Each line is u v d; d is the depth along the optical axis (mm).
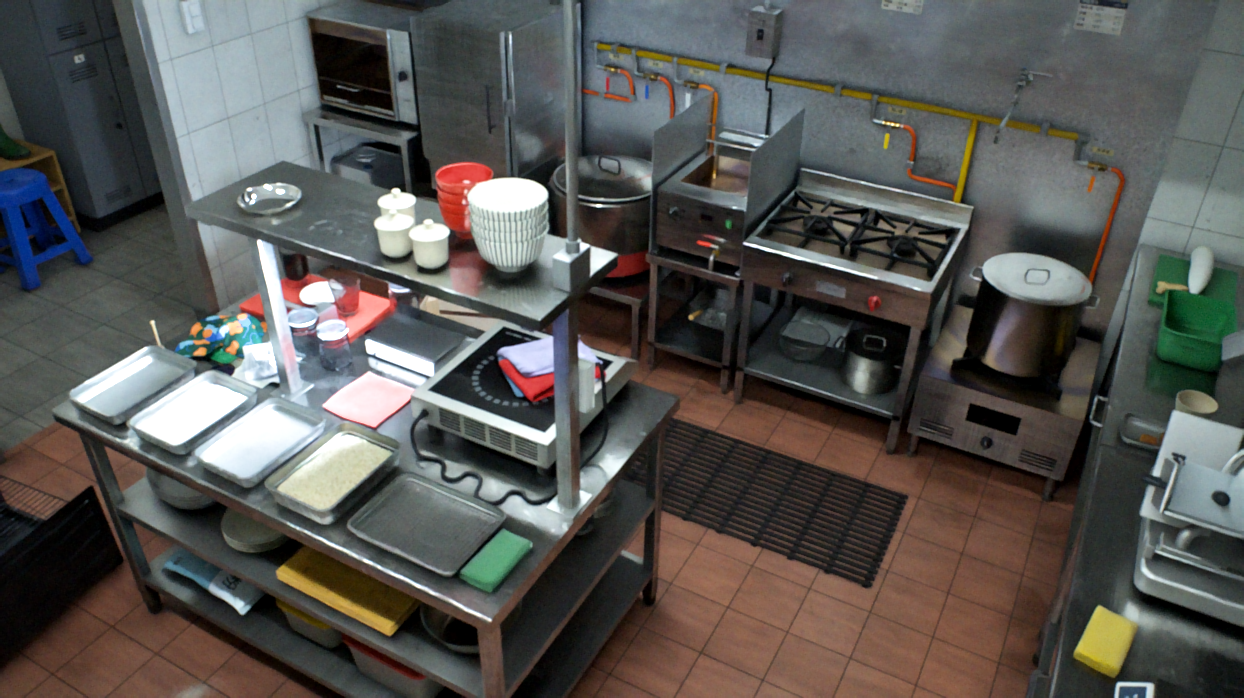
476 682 2220
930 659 2862
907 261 3356
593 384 2088
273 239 2054
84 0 4538
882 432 3764
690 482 3482
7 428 3648
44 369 3974
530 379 2381
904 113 3615
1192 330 2937
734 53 3827
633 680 2778
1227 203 3232
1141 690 1792
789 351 3880
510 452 2296
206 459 2325
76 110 4659
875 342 3649
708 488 3467
